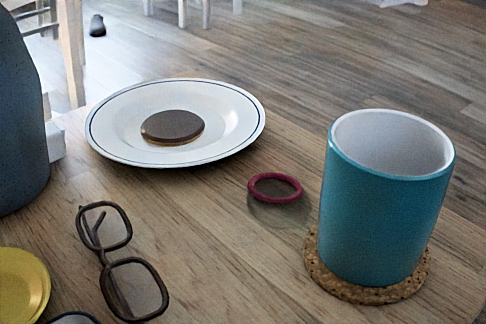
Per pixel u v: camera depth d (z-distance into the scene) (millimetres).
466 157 1456
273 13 2715
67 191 388
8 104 314
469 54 2321
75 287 300
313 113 1674
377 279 290
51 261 318
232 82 1878
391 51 2253
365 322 282
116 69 1992
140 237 345
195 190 395
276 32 2414
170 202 381
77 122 489
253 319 285
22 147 340
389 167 331
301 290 306
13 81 317
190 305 293
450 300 292
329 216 290
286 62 2066
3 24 307
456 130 1606
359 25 2590
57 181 400
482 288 299
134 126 472
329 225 293
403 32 2539
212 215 369
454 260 325
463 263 322
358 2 3050
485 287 299
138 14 2706
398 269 286
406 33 2528
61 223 354
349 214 272
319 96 1790
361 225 270
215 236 349
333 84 1886
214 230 355
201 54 2132
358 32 2478
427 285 306
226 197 388
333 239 293
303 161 434
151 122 463
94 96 1772
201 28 2455
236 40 2296
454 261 324
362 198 261
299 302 297
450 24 2793
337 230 286
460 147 1508
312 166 427
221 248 339
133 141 448
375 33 2483
